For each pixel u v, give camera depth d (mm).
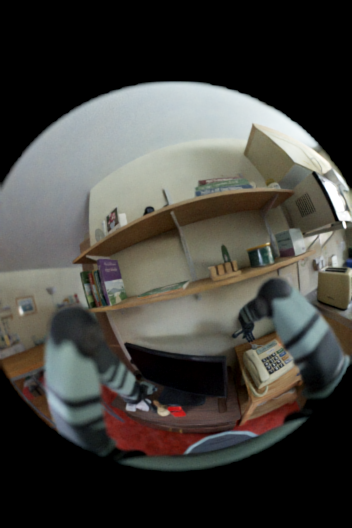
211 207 410
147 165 570
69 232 1152
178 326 624
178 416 263
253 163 393
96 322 129
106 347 142
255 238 492
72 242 1445
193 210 414
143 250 627
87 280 560
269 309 157
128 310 686
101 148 326
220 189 323
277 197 303
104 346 138
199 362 322
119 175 624
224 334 571
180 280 598
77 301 2243
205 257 561
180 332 625
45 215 562
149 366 471
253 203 389
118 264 611
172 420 238
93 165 450
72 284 2513
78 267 2847
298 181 220
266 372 225
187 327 613
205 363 312
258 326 522
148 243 617
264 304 167
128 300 512
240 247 517
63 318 87
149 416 267
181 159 517
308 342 60
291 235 294
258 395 167
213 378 306
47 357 53
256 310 226
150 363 458
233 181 309
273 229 456
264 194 298
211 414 236
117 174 627
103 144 297
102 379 111
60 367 51
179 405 337
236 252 524
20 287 810
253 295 521
